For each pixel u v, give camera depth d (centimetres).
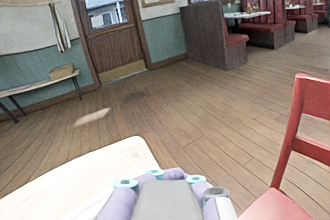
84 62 243.8
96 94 243.1
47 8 197.3
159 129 148.6
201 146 121.9
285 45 329.8
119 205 5.9
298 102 33.3
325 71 192.2
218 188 9.3
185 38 334.4
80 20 228.1
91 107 203.0
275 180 41.3
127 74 303.1
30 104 205.3
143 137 139.5
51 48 209.7
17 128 171.6
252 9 307.9
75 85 219.9
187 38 327.4
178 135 137.8
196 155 113.6
